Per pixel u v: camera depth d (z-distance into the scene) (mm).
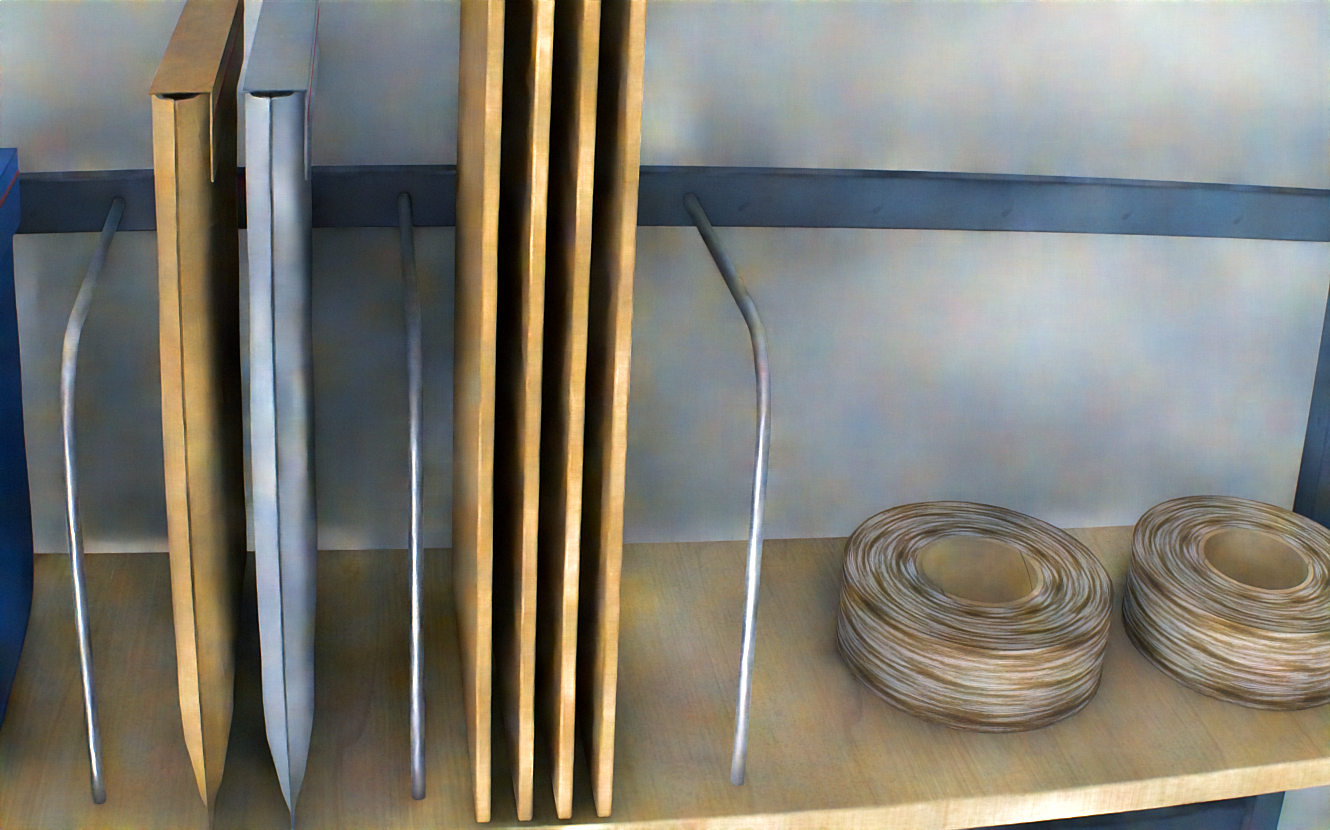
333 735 964
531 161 800
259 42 841
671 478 1209
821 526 1244
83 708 960
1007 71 1156
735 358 1189
